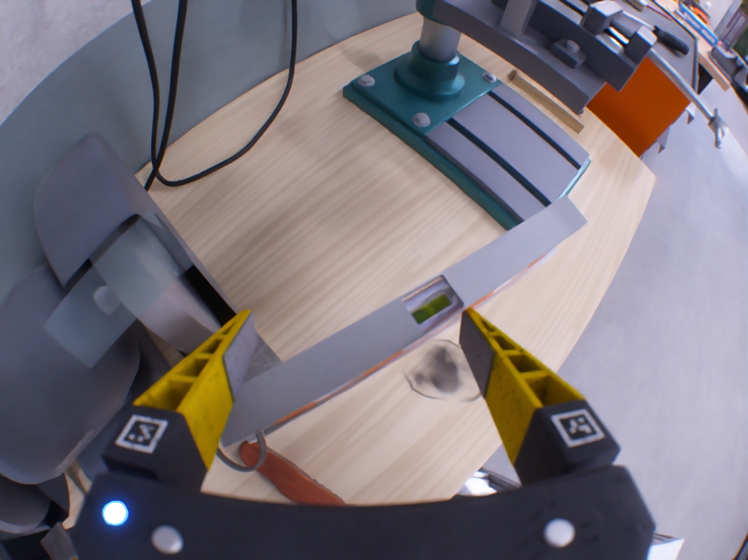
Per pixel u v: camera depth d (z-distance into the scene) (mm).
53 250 112
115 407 185
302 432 297
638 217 405
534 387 102
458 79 393
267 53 393
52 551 134
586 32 187
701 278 1323
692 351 1184
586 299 357
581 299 356
